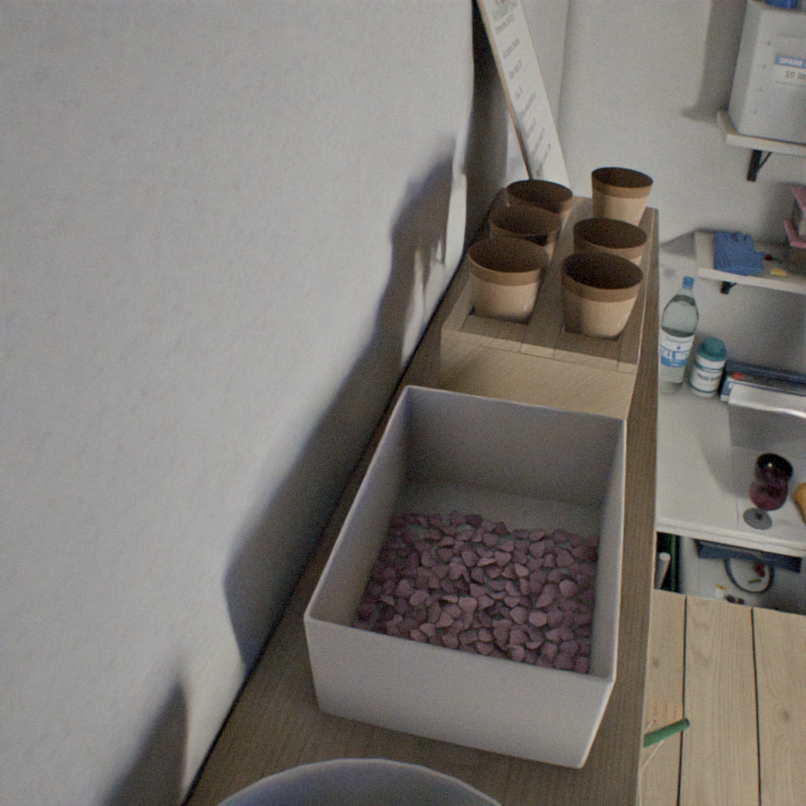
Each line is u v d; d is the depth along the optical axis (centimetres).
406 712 37.3
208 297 30.7
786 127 149.6
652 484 54.7
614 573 37.5
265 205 34.3
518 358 51.6
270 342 37.7
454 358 53.4
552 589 46.1
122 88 22.4
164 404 28.7
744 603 185.5
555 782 36.3
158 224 26.1
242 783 36.2
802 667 129.6
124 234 24.2
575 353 50.0
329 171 41.3
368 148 47.0
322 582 36.5
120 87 22.3
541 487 52.1
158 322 27.3
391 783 30.4
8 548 21.0
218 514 35.1
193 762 36.1
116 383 25.3
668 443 186.6
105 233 23.2
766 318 198.2
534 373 51.9
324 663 36.4
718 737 119.1
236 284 33.0
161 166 25.5
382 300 56.4
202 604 34.8
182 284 28.5
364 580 45.5
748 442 186.8
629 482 54.9
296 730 38.8
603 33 168.9
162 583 30.7
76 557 24.5
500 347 51.7
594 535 49.7
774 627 137.4
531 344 50.8
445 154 68.4
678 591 191.4
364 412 56.8
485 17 68.5
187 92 26.1
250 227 33.3
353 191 45.8
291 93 34.6
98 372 24.2
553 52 149.1
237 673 40.3
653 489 54.2
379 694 36.9
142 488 28.1
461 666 33.6
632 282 52.0
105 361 24.5
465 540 49.5
